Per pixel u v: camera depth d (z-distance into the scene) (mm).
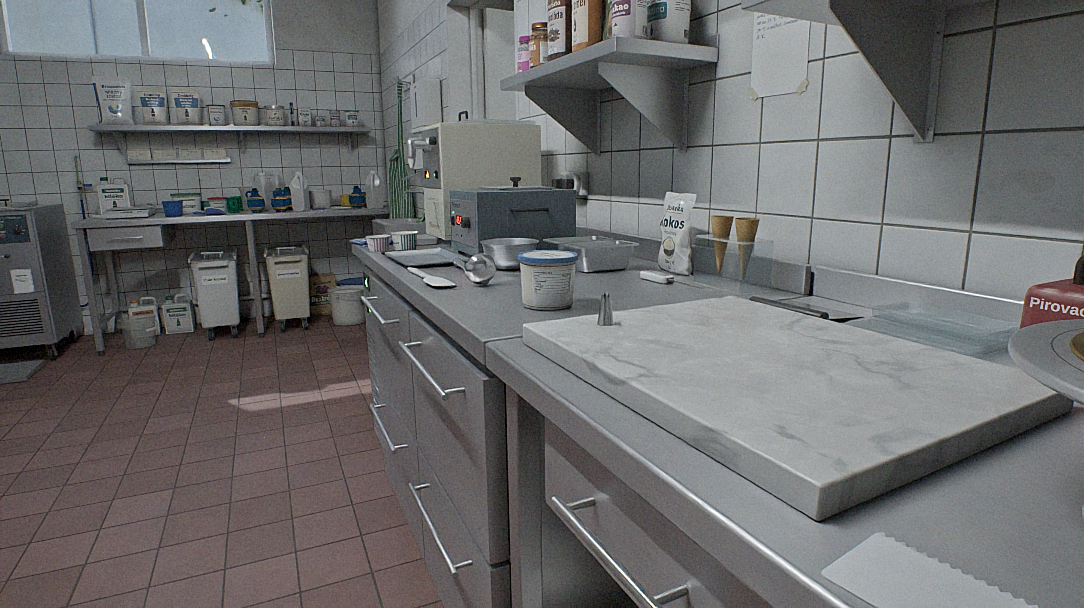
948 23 871
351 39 4640
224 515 1966
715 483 460
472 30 3131
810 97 1114
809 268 1136
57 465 2292
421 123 3302
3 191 3841
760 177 1250
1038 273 799
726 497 440
